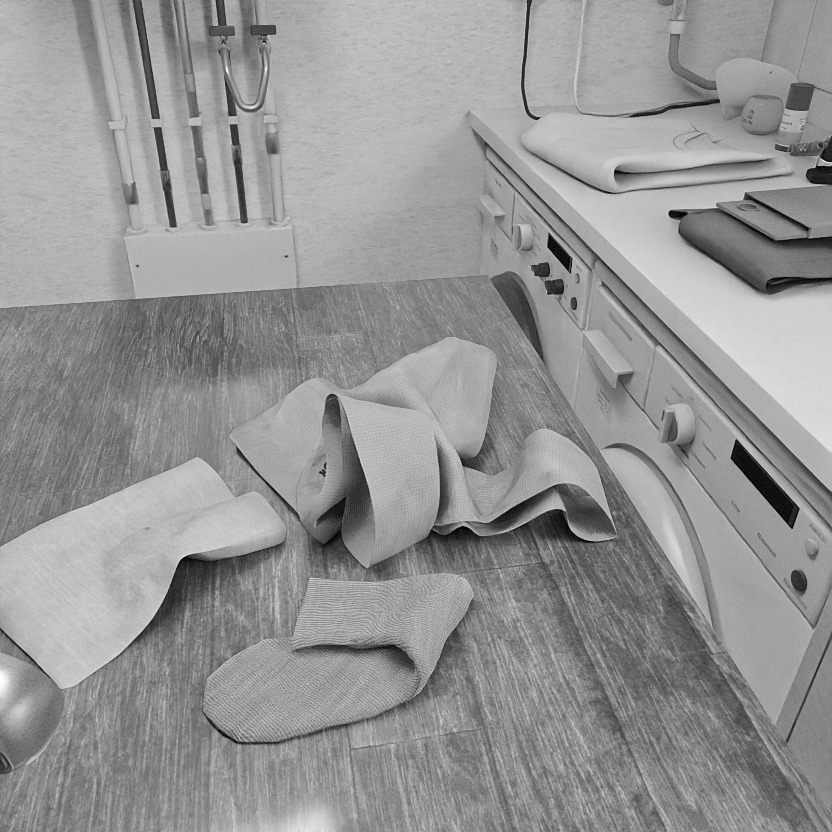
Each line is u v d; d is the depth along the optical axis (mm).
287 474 710
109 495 695
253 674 528
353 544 638
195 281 1662
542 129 1337
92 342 927
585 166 1200
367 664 530
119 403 818
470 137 1675
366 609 569
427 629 534
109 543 642
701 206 1150
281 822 454
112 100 1469
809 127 1532
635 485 1023
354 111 1606
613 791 470
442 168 1700
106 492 699
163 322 970
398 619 542
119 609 580
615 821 455
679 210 1053
